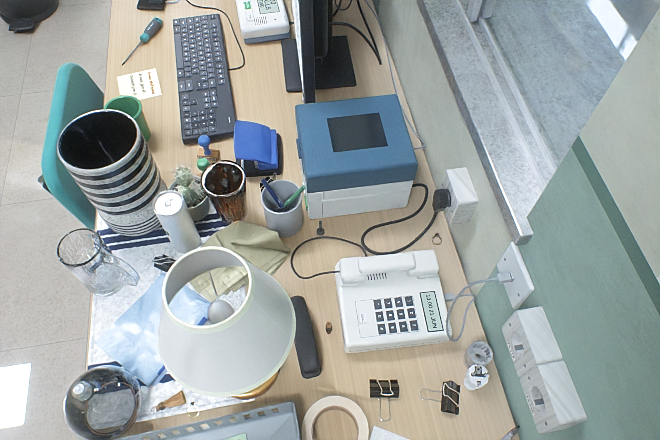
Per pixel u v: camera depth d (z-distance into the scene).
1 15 2.534
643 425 0.574
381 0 1.452
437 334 0.944
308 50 1.013
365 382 0.946
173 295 0.784
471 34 0.979
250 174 1.170
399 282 0.996
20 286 1.838
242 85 1.330
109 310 1.007
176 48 1.362
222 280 1.036
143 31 1.432
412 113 1.309
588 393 0.678
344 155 1.009
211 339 0.627
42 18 2.565
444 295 1.009
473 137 0.887
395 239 1.102
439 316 0.960
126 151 1.057
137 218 1.038
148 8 1.472
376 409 0.922
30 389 1.655
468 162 0.980
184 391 0.930
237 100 1.303
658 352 0.533
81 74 1.300
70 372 1.684
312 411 0.895
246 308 0.632
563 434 0.762
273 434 0.894
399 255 0.981
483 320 1.022
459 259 1.080
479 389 0.942
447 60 0.957
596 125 0.581
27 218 1.984
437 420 0.913
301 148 1.025
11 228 1.960
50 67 2.408
